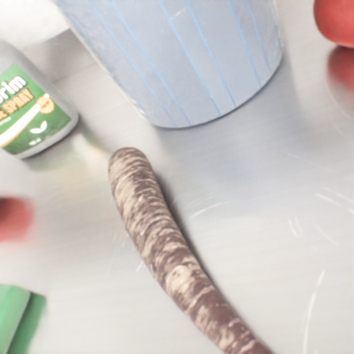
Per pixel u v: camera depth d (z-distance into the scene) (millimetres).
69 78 503
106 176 331
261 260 213
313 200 220
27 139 396
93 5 228
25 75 351
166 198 279
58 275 285
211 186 265
